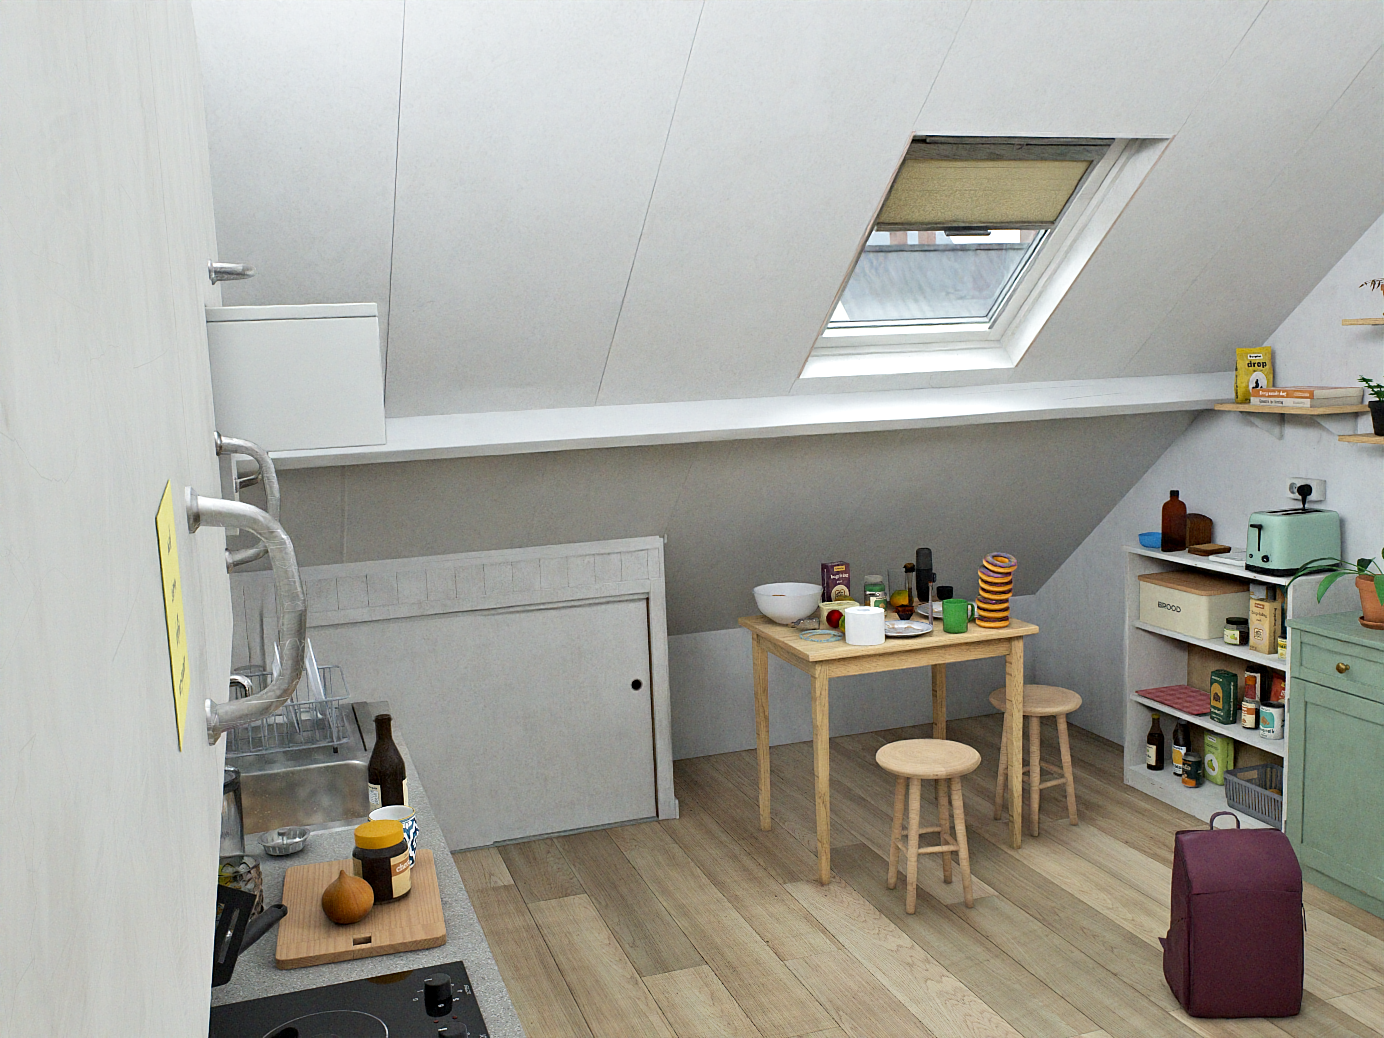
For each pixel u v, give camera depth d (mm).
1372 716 3573
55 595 195
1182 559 4355
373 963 1675
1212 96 3218
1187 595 4409
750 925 3749
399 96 2641
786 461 4245
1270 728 4143
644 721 4576
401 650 4250
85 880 200
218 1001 1592
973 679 5682
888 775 4983
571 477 4022
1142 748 4781
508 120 2760
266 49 2475
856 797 4758
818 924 3737
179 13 1064
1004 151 3352
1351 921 3621
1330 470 4097
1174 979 3215
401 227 2952
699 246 3246
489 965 1657
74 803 196
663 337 3528
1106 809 4538
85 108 295
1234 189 3562
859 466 4387
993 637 4049
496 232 3037
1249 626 4338
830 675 3934
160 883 312
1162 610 4539
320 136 2680
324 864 1972
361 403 1113
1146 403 4259
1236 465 4489
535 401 3640
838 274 3473
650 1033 3180
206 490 781
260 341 1081
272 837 2121
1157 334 4113
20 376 181
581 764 4520
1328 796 3758
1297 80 3241
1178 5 2931
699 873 4131
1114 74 3071
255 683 4105
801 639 4049
